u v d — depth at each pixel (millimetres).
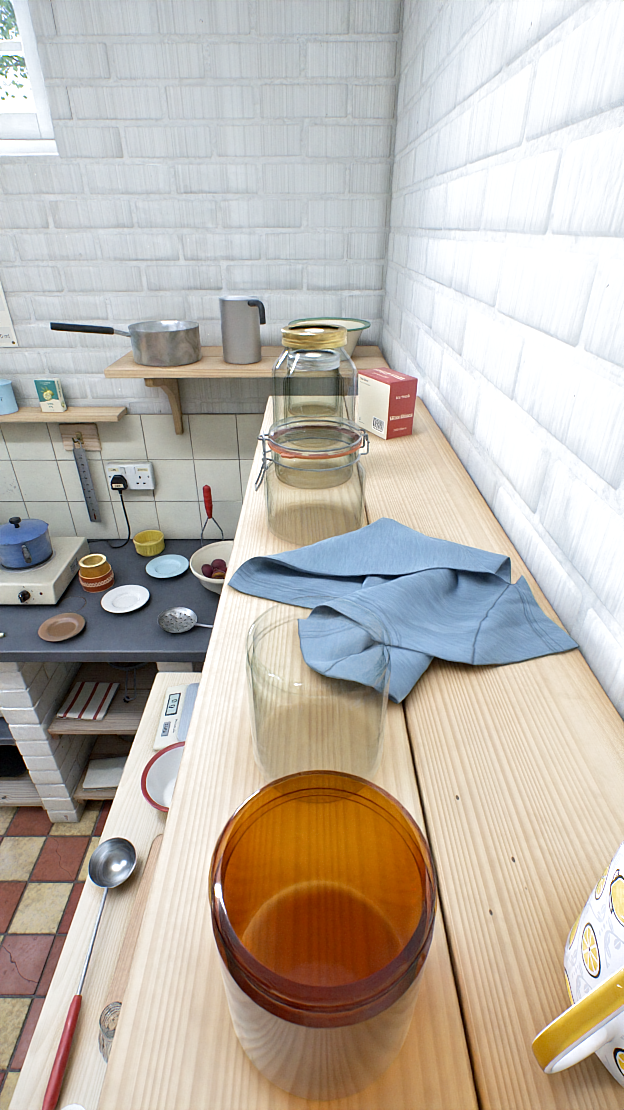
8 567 1618
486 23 638
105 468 1793
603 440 384
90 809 1979
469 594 453
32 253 1469
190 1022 219
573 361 434
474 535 560
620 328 363
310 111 1306
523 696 370
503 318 591
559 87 451
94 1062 761
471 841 283
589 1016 182
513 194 554
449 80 806
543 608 454
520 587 452
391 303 1394
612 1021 195
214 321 1562
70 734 1857
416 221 1061
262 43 1243
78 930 903
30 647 1448
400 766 322
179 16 1218
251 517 597
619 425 364
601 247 392
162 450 1759
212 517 1806
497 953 240
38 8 1211
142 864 996
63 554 1701
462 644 399
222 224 1433
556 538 458
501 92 588
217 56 1254
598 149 390
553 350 469
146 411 1701
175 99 1295
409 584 440
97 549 1884
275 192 1394
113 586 1691
